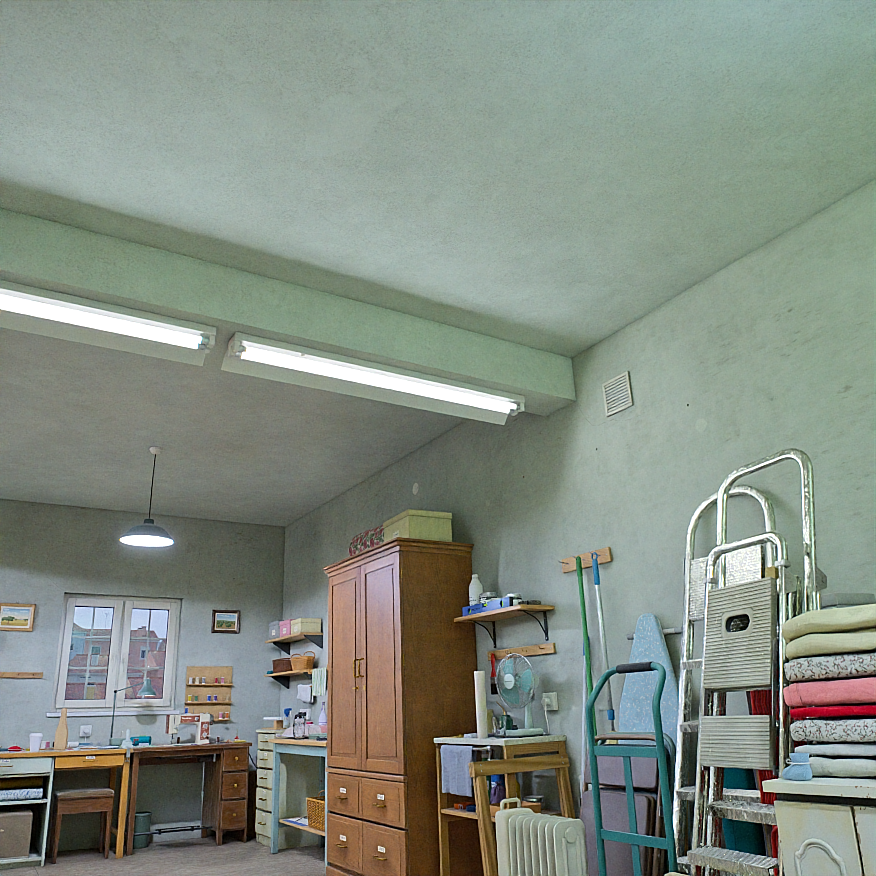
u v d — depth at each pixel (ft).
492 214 9.194
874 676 5.910
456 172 8.436
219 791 19.115
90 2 6.157
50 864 16.558
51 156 7.878
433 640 13.770
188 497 20.615
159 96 7.182
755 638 6.714
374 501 18.964
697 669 9.870
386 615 14.028
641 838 7.414
